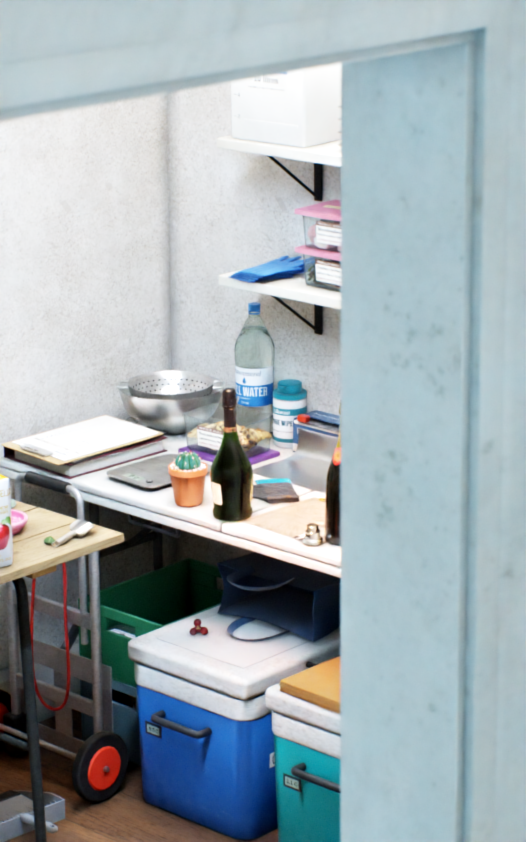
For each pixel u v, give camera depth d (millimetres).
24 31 1681
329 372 6031
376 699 2322
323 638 5704
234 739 5537
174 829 5676
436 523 2220
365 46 1963
